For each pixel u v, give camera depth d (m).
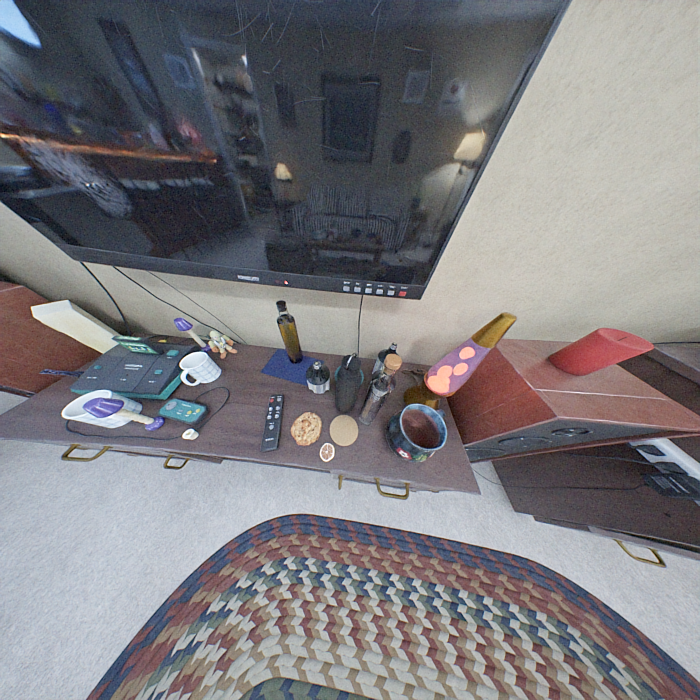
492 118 0.241
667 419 0.362
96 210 0.383
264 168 0.296
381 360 0.582
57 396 0.579
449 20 0.204
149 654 0.601
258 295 0.640
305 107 0.248
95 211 0.385
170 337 0.776
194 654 0.599
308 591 0.669
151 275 0.632
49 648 0.620
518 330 0.631
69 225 0.416
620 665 0.642
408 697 0.571
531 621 0.667
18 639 0.633
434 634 0.631
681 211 0.386
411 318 0.640
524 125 0.317
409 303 0.592
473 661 0.612
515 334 0.646
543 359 0.457
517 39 0.208
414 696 0.572
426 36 0.209
